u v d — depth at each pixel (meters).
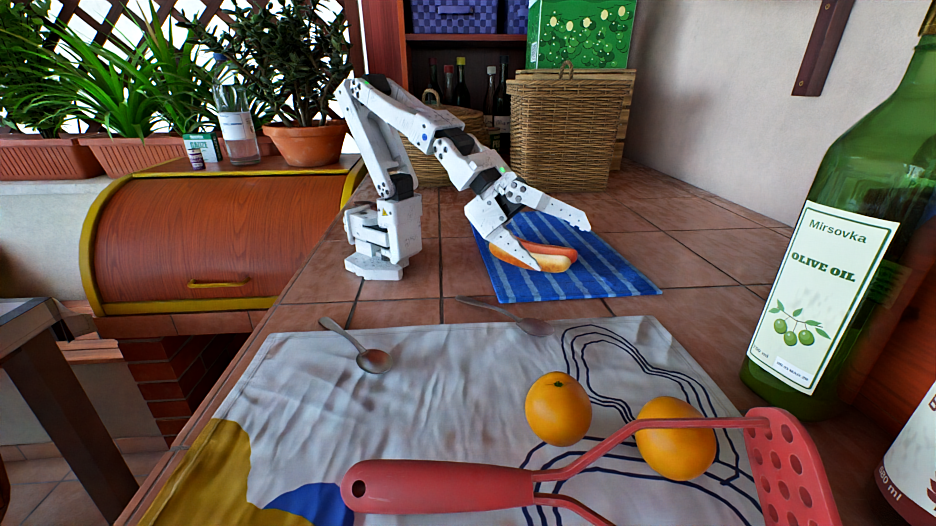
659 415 0.251
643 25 1.185
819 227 0.264
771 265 0.560
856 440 0.290
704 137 0.931
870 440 0.290
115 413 1.353
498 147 1.267
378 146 0.460
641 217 0.757
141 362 1.104
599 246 0.614
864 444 0.287
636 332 0.412
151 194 1.044
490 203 0.386
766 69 0.750
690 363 0.367
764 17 0.750
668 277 0.526
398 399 0.326
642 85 1.203
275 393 0.332
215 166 1.197
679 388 0.338
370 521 0.236
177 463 0.274
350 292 0.491
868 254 0.243
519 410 0.316
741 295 0.483
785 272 0.291
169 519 0.238
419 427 0.300
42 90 1.330
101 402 1.328
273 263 1.006
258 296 1.058
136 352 1.084
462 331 0.414
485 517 0.239
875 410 0.303
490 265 0.552
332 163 1.224
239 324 1.047
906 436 0.221
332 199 1.056
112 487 1.106
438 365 0.365
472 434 0.294
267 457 0.276
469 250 0.610
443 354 0.380
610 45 0.986
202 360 1.262
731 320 0.433
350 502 0.231
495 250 0.541
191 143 1.223
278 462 0.272
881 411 0.299
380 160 0.457
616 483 0.259
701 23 0.928
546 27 0.965
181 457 0.278
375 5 1.372
